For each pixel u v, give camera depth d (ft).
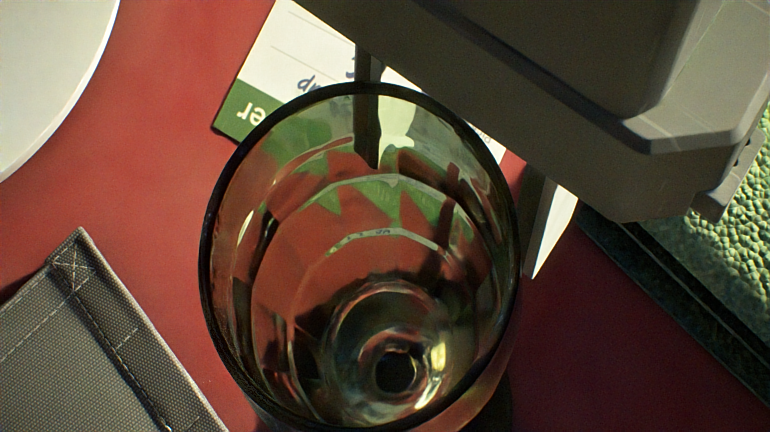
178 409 1.542
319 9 1.080
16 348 1.583
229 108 1.681
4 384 1.571
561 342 1.571
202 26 1.715
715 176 1.009
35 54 1.661
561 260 1.596
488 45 0.997
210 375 1.598
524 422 1.551
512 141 1.041
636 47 0.924
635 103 0.964
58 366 1.570
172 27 1.718
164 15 1.723
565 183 1.035
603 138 0.982
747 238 1.503
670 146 0.973
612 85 0.958
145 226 1.653
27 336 1.587
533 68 0.989
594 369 1.559
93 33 1.661
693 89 0.993
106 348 1.571
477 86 1.027
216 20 1.715
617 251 1.591
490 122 1.043
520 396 1.559
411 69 1.059
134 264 1.642
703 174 1.004
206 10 1.720
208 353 1.605
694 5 0.909
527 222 1.176
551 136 1.012
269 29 1.704
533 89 0.993
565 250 1.598
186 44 1.710
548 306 1.583
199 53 1.706
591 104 0.978
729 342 1.553
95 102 1.701
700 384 1.544
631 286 1.580
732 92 0.995
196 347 1.608
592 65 0.957
